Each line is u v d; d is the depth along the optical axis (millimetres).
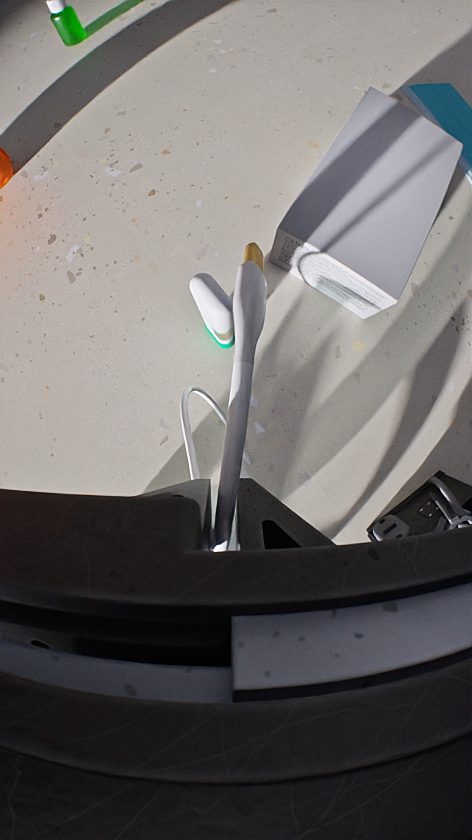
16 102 290
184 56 277
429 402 296
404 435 299
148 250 299
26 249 304
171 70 280
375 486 304
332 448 304
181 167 291
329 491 307
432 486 289
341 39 263
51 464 318
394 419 299
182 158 290
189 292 300
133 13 271
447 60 254
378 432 301
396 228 217
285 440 305
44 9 272
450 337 290
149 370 307
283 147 284
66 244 302
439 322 290
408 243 218
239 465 79
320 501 308
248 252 98
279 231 227
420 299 289
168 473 313
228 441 78
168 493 74
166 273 300
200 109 284
